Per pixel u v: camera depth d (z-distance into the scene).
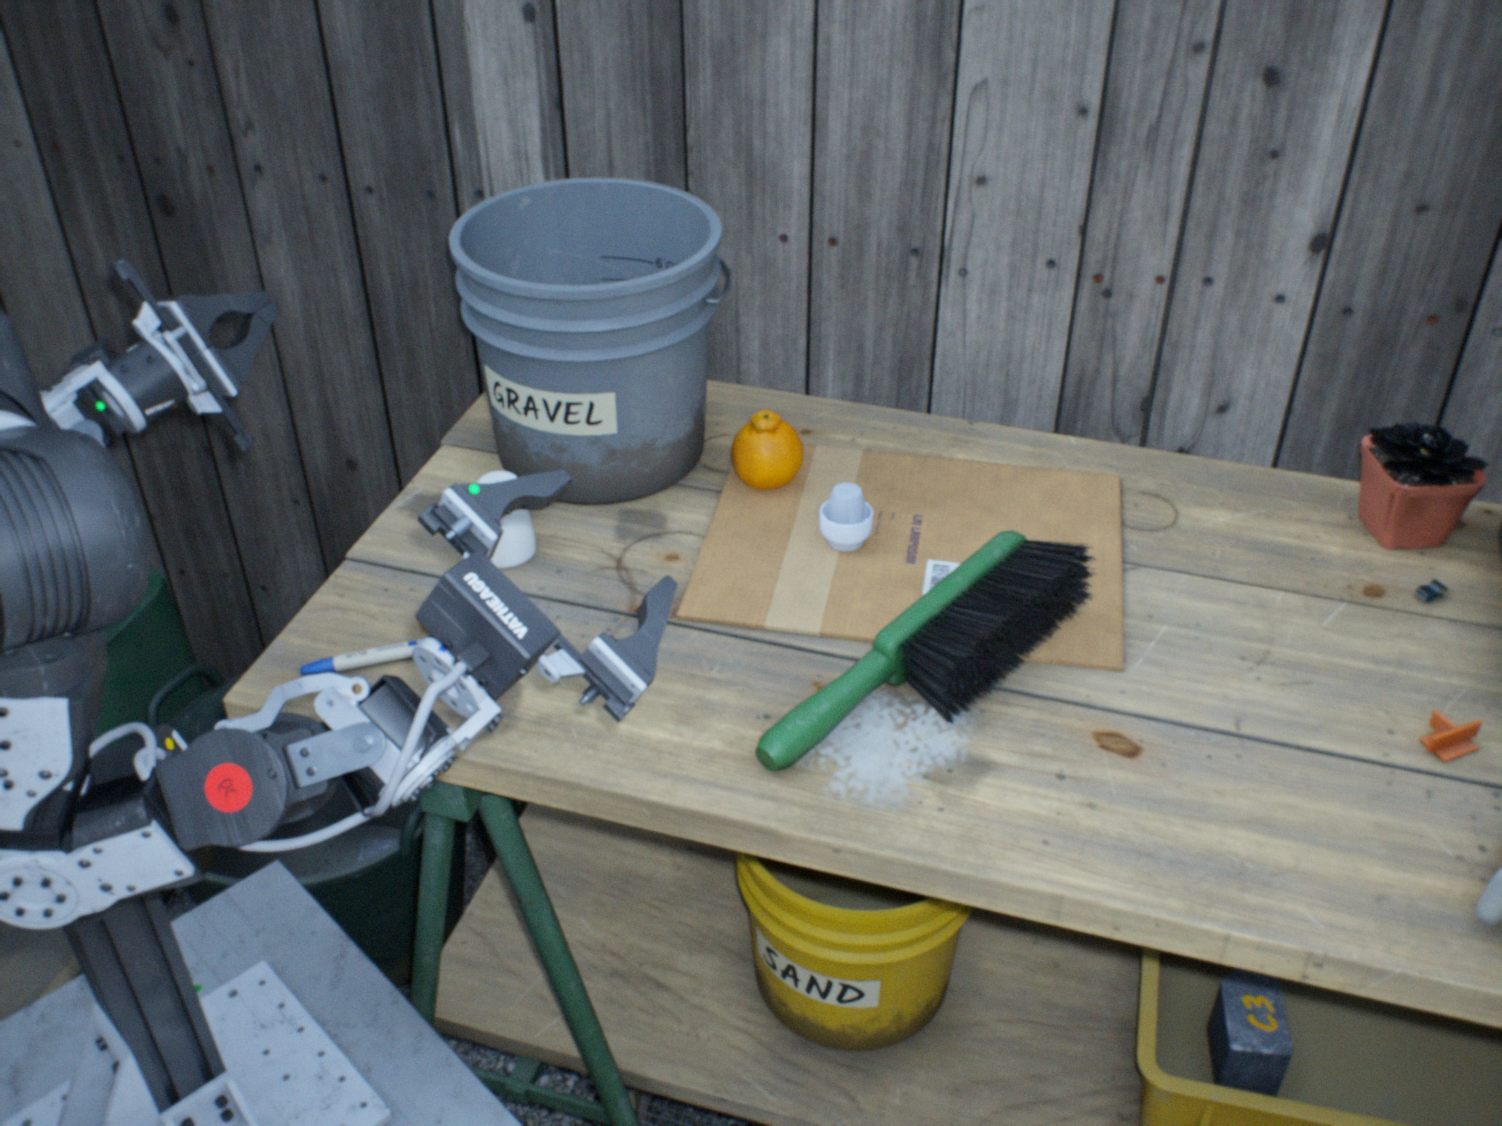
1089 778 1.118
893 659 1.172
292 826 2.105
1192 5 1.292
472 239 1.383
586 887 1.677
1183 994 1.548
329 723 0.804
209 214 1.764
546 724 1.169
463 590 0.785
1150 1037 1.339
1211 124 1.348
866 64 1.415
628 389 1.333
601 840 1.735
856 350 1.605
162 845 0.812
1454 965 0.975
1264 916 1.010
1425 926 1.002
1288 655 1.232
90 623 0.725
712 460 1.477
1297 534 1.371
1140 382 1.523
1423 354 1.414
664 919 1.640
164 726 0.854
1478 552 1.347
